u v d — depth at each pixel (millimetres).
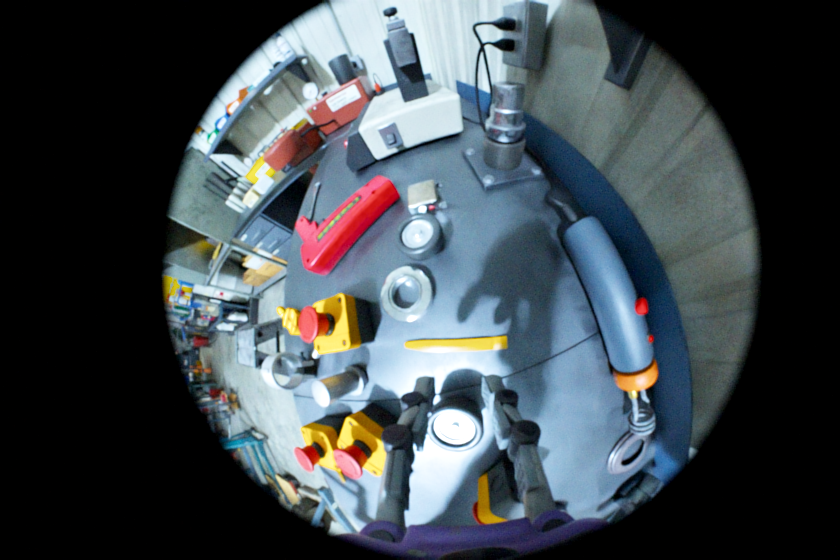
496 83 121
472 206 231
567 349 155
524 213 219
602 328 138
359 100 454
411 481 103
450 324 180
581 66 91
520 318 174
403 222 180
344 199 282
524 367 154
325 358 176
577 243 155
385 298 183
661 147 72
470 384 154
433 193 211
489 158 225
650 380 77
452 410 110
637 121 79
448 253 210
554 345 158
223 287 719
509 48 117
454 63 394
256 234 593
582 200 205
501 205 227
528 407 136
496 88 123
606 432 100
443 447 96
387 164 302
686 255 84
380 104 260
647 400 85
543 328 166
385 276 209
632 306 108
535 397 140
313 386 104
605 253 131
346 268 222
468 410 111
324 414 143
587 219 147
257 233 593
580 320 162
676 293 103
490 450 120
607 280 128
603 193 159
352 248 233
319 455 75
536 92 201
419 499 87
